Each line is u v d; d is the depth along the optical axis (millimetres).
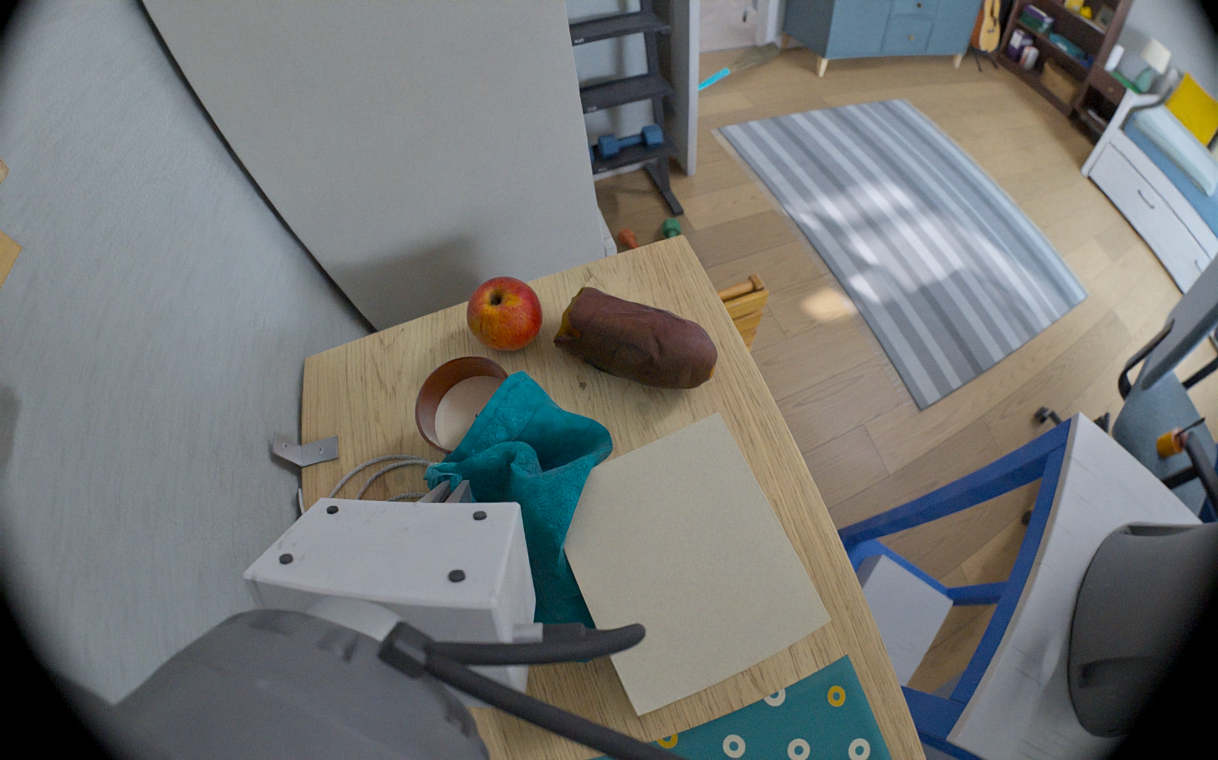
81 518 129
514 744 239
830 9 1950
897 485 1101
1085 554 245
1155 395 632
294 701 56
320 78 365
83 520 130
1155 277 1308
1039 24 1990
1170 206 1297
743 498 259
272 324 427
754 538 244
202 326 307
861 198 1722
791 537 314
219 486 271
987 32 2254
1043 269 1428
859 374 1309
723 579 233
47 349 136
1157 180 1230
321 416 410
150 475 201
